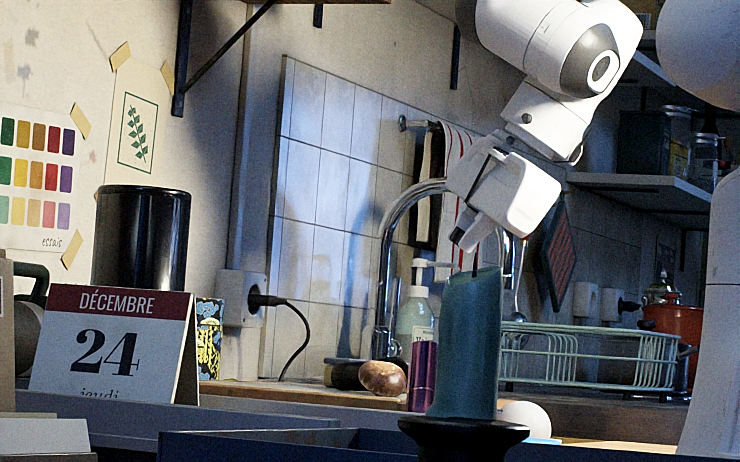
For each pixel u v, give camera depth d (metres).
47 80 2.070
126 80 2.227
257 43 2.548
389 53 2.982
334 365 2.182
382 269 2.768
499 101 3.485
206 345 2.202
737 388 1.481
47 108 2.073
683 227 4.891
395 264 3.024
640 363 3.253
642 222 4.461
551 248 3.640
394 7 2.993
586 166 4.031
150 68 2.279
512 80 3.549
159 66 2.303
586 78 2.058
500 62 3.480
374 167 2.926
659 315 3.485
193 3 2.375
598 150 4.112
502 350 2.936
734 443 1.483
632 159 3.889
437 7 3.109
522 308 3.640
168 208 1.837
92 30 2.153
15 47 2.008
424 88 3.130
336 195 2.796
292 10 2.645
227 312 2.458
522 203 2.085
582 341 4.035
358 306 2.893
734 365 1.486
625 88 4.299
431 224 3.063
